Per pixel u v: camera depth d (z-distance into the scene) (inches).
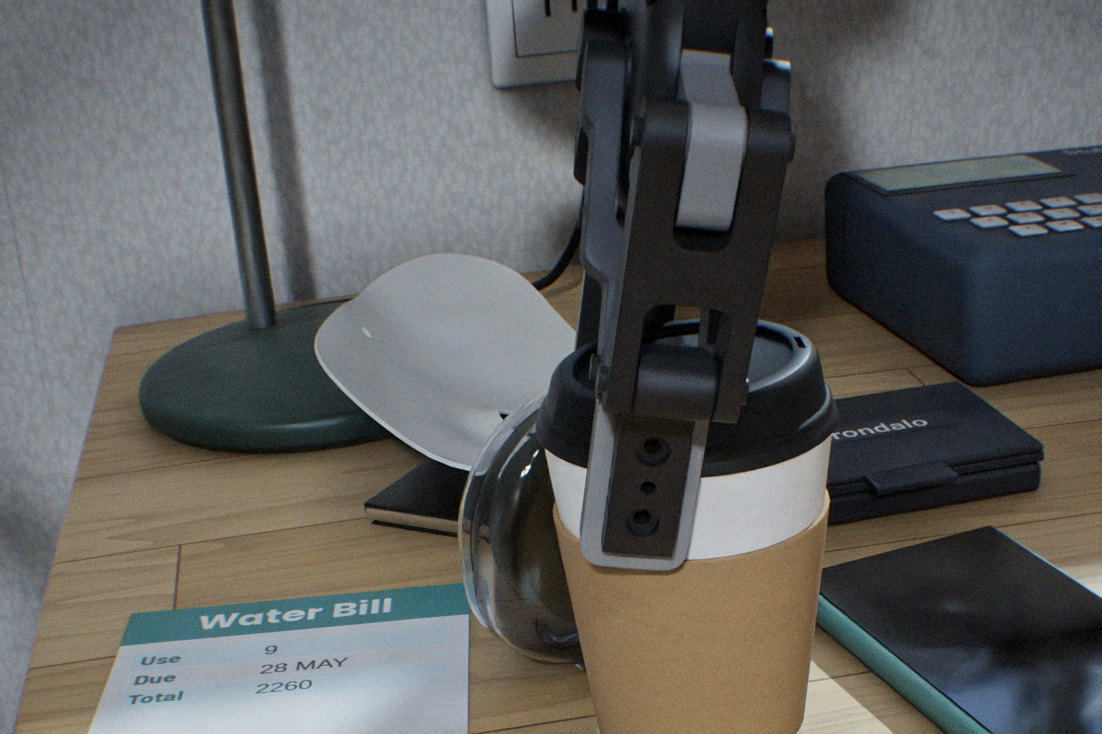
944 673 17.14
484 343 25.65
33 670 19.25
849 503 21.15
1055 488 21.93
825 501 14.99
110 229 30.89
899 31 32.12
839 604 18.61
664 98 10.77
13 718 35.00
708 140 10.68
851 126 32.83
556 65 30.89
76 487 24.19
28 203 30.34
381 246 32.11
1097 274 24.77
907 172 28.56
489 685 18.30
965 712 16.47
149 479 24.24
